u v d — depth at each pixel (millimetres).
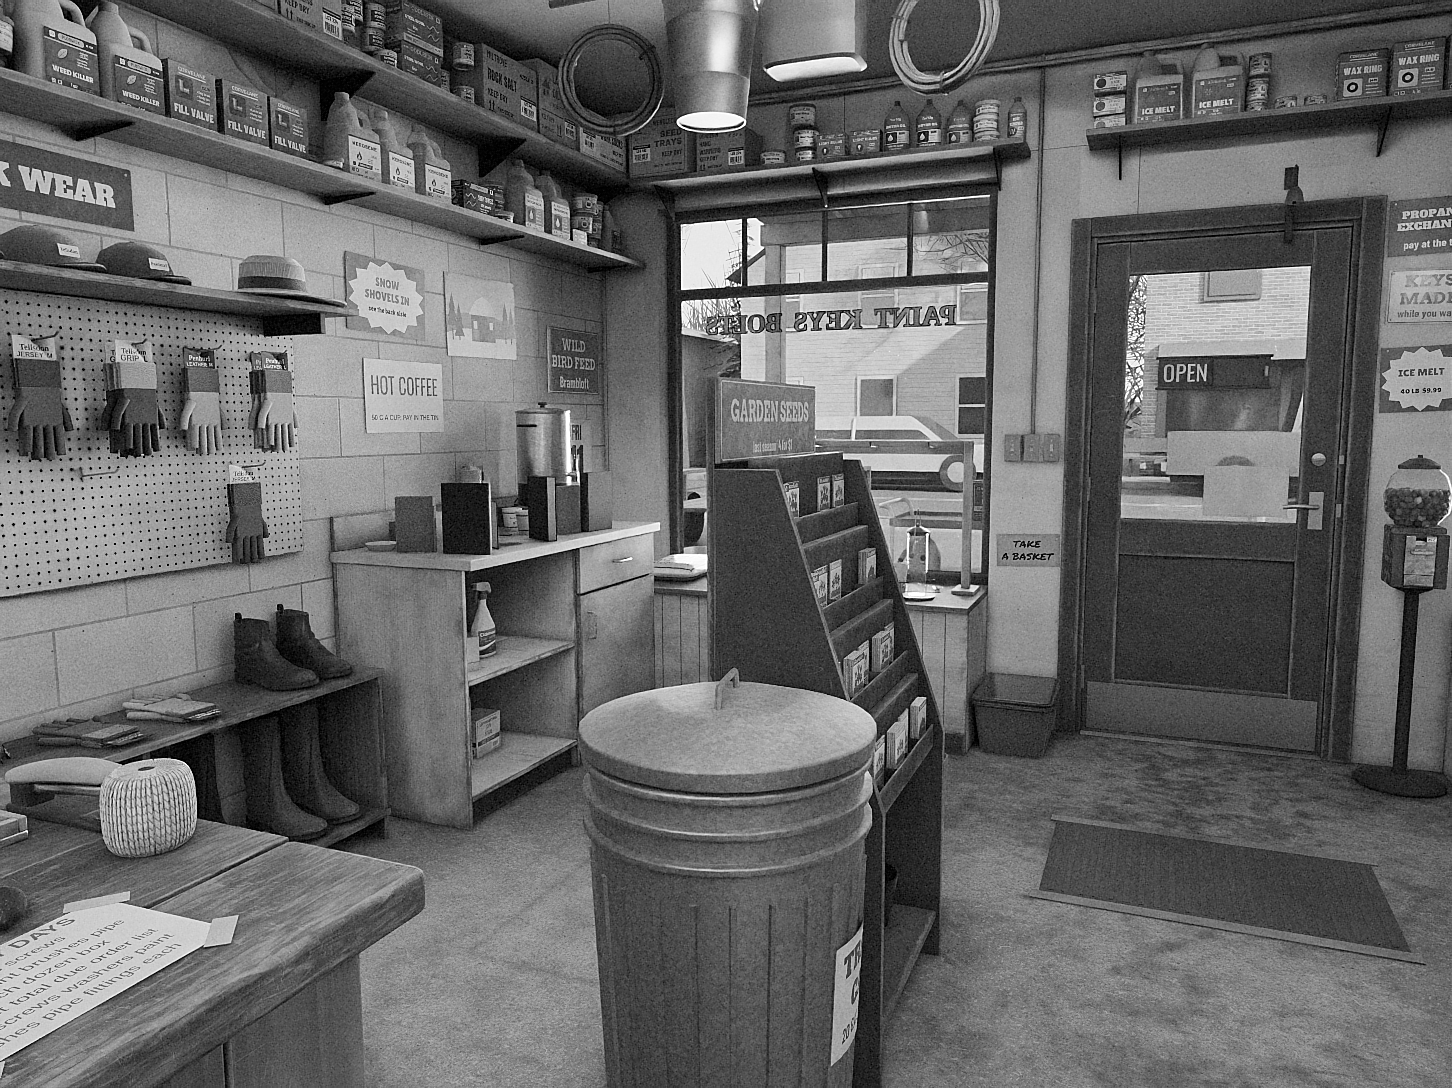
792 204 4703
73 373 2580
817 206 4658
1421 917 2725
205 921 782
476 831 3326
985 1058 2130
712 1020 1550
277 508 3194
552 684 3950
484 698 4085
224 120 2864
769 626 1991
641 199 4889
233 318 3016
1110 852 3135
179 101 2730
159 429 2807
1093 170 4098
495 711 3833
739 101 3110
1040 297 4227
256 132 2960
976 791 3667
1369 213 3734
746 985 1541
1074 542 4257
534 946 2593
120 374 2589
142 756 2465
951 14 3704
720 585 2023
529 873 3014
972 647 4118
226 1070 782
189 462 2898
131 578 2774
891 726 2228
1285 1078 2061
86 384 2612
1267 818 3407
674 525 5112
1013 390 4307
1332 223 3797
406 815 3429
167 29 2809
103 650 2708
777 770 1486
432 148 3832
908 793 2523
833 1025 1622
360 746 3265
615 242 4795
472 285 4079
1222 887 2896
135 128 2562
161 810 896
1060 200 4158
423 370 3830
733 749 1527
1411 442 3771
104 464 2665
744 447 2109
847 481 2502
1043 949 2568
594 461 5019
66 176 2564
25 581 2490
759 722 1599
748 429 2126
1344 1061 2115
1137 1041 2186
